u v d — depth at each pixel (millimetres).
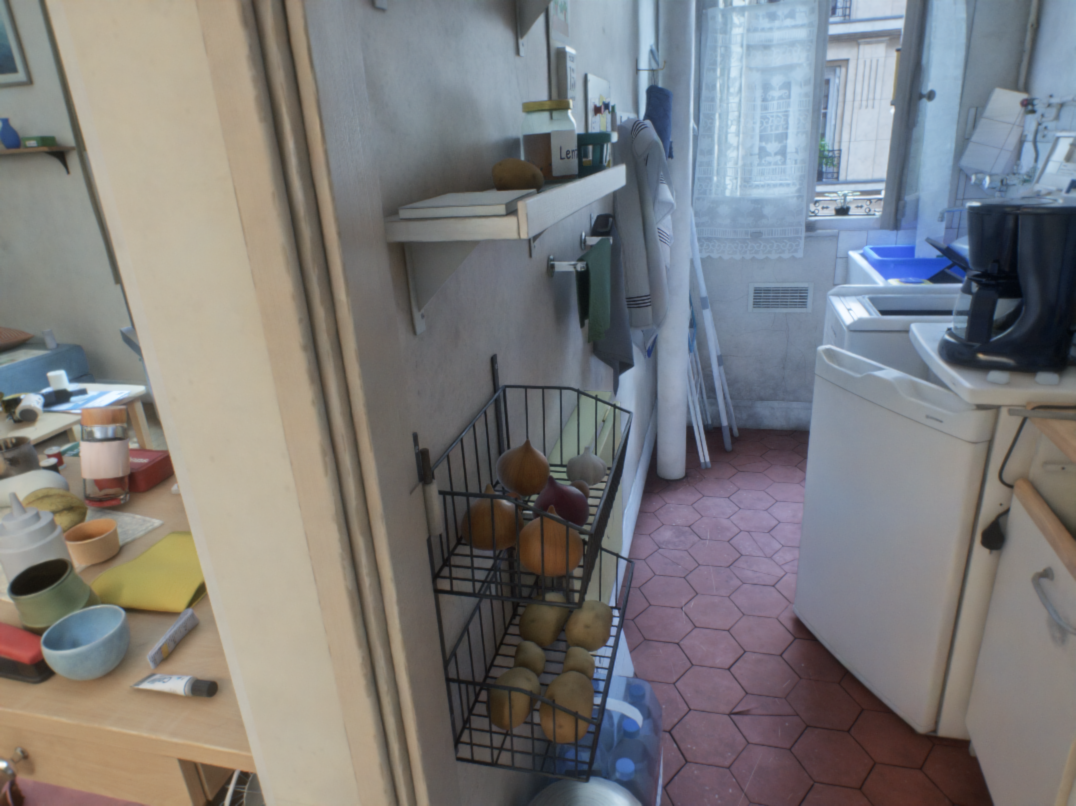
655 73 2785
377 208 511
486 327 882
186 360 488
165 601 965
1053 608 1062
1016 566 1289
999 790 1315
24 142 3528
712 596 2109
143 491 1316
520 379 1043
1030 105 2377
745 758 1563
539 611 956
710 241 3003
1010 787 1265
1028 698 1209
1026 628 1232
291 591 545
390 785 586
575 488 793
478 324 852
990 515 1369
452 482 787
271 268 427
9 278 4023
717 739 1615
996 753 1338
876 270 2624
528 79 1026
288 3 393
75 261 3867
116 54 418
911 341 1744
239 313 464
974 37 2539
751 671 1811
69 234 3811
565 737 785
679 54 2261
